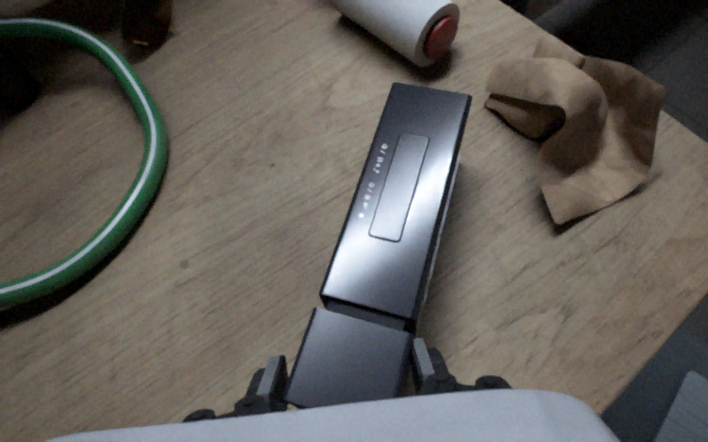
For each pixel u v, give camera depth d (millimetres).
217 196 339
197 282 309
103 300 307
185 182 347
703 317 992
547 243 306
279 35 413
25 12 460
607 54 1359
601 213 314
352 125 362
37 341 296
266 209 332
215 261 315
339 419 62
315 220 325
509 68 335
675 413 635
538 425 57
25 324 302
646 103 291
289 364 281
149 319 299
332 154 350
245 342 289
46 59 423
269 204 333
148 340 293
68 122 383
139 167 356
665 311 280
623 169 322
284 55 401
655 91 284
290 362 281
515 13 407
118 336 295
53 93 401
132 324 298
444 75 379
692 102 1262
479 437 56
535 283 294
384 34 370
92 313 303
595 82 306
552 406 62
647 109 291
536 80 309
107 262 320
